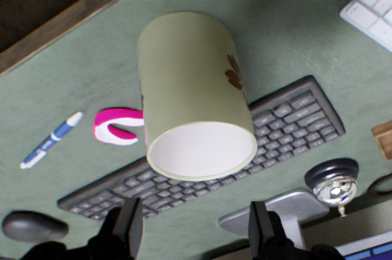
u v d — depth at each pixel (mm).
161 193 607
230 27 372
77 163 526
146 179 563
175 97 311
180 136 397
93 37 352
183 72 318
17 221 600
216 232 882
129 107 446
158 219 751
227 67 339
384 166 735
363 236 924
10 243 717
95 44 359
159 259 979
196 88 313
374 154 680
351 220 946
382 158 701
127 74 400
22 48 364
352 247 723
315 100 476
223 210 774
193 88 312
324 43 415
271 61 424
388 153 673
